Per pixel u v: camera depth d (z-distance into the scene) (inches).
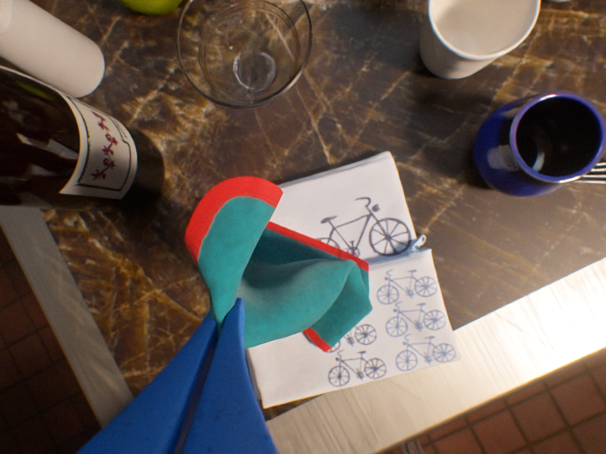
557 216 10.51
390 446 11.15
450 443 45.33
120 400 11.98
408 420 11.06
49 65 10.12
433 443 45.53
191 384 3.11
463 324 10.81
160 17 11.63
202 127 11.54
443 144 10.81
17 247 12.29
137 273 11.81
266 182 4.40
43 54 9.76
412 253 10.22
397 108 10.93
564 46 10.44
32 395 50.94
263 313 5.10
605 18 10.32
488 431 44.85
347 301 10.22
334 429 11.28
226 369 3.24
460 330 10.87
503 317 10.75
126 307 11.86
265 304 5.36
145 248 11.77
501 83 10.62
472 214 10.75
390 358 10.38
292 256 10.89
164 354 11.75
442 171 10.82
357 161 11.06
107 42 11.82
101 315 11.95
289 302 5.80
